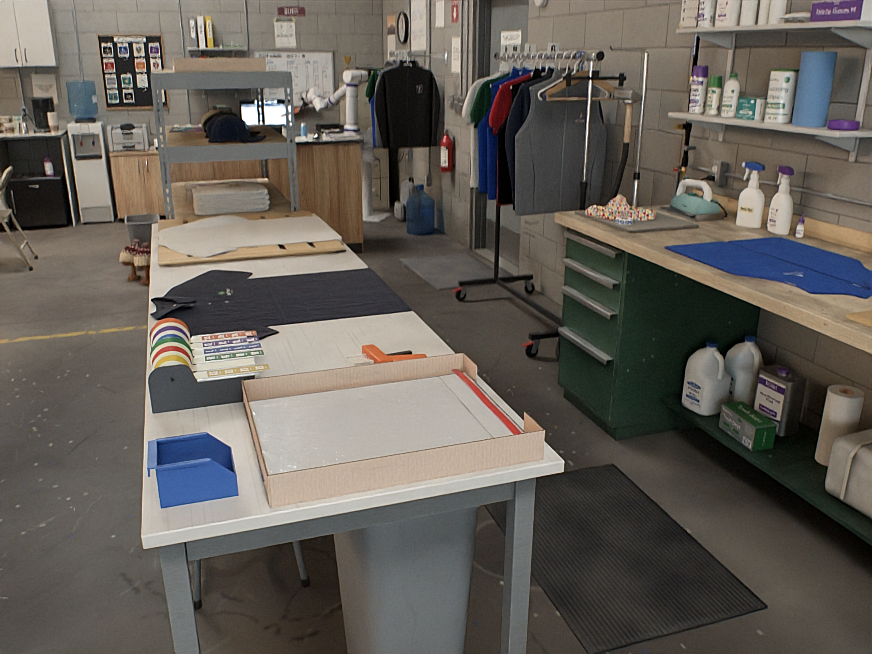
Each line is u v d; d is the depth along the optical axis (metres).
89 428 3.375
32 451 3.171
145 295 5.281
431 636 1.571
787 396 2.889
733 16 3.089
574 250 3.385
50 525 2.666
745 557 2.510
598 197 4.294
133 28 7.551
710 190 3.246
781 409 2.916
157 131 3.254
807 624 2.205
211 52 7.862
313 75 8.262
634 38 3.975
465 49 6.180
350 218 6.313
